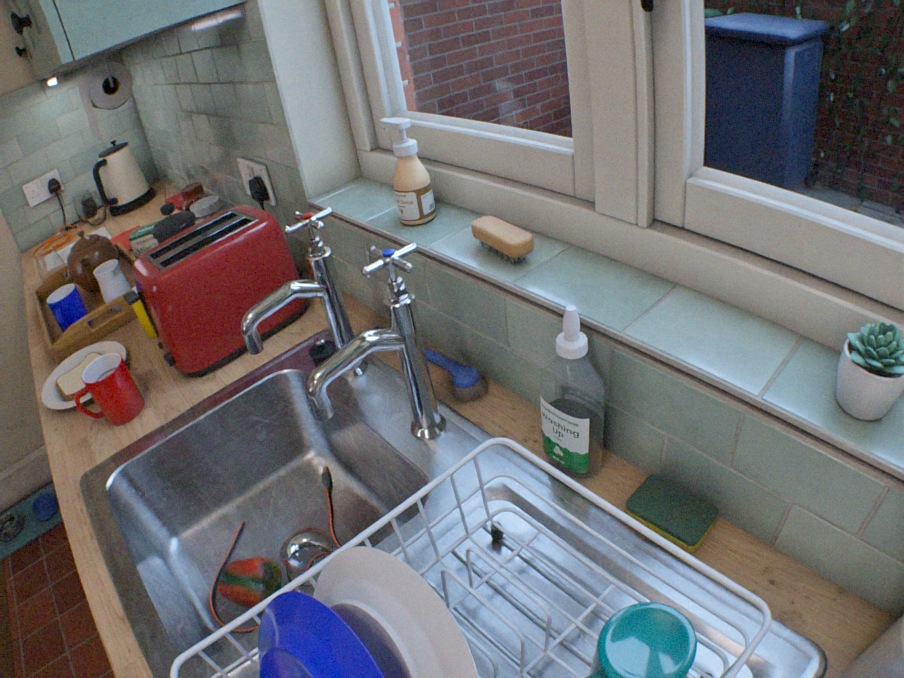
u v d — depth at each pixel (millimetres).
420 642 351
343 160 1002
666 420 563
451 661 339
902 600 402
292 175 983
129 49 1548
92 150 1756
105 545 638
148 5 699
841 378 413
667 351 526
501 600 540
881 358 383
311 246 735
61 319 1030
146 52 1397
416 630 356
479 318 746
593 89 569
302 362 901
